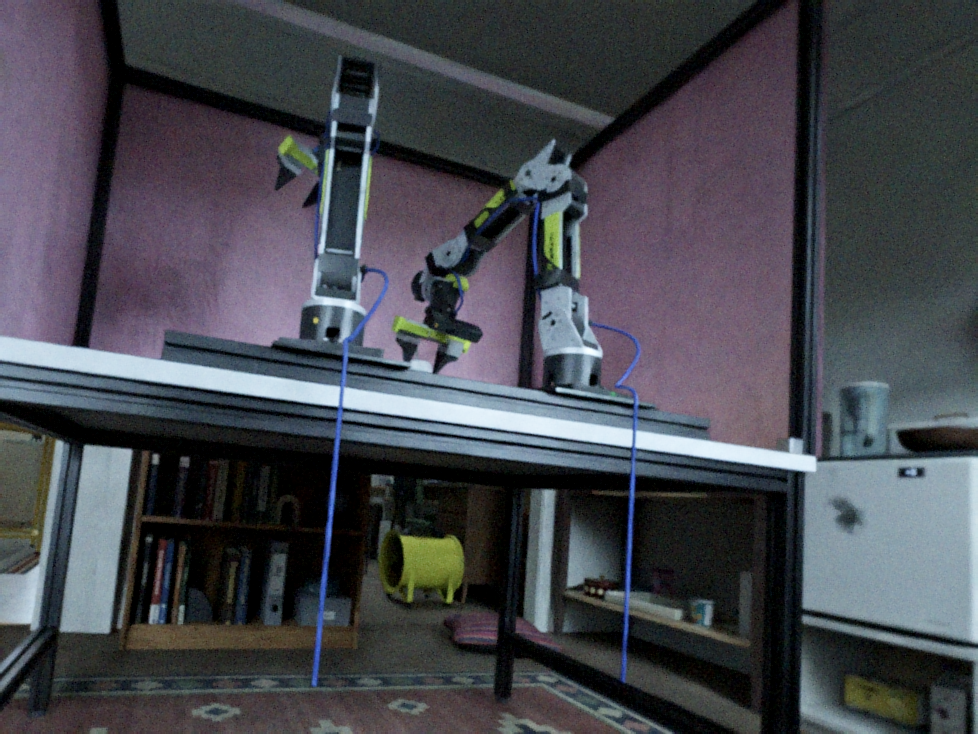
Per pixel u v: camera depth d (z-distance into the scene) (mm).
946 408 1938
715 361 1257
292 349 747
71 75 1184
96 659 1885
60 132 1155
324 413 757
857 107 2315
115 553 2205
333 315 805
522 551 3551
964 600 1480
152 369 683
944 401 1945
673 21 2541
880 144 2221
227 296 1654
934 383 1977
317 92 2727
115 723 1397
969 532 1487
